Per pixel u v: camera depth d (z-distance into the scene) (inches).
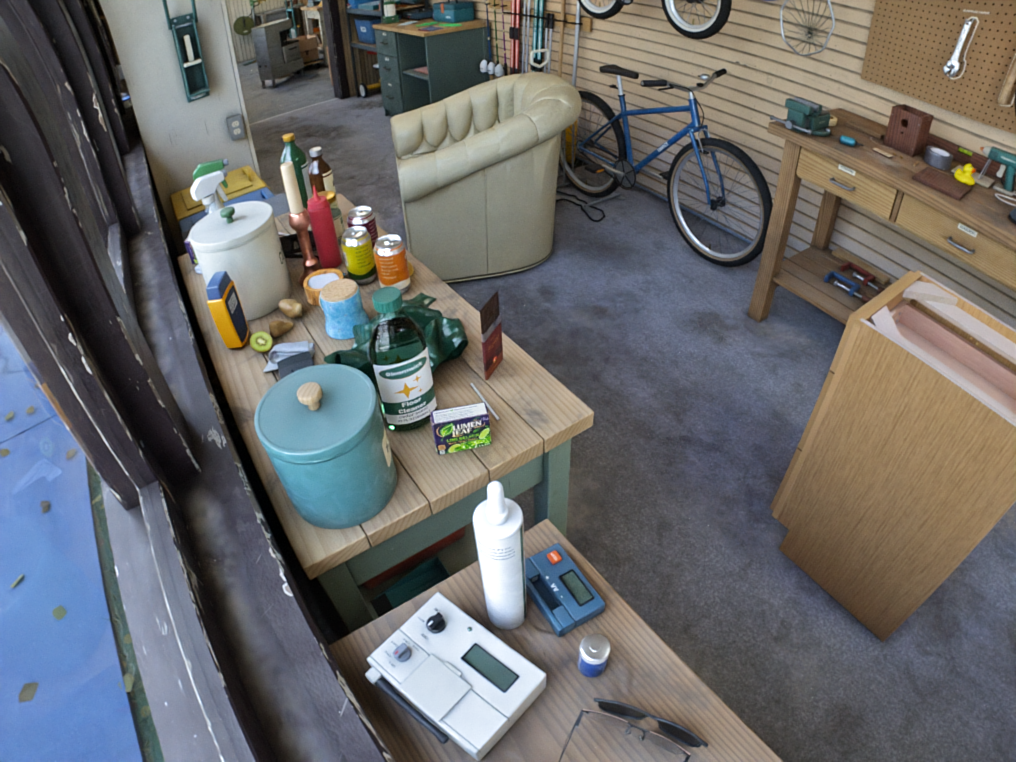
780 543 67.34
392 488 34.01
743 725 23.50
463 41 157.26
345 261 49.76
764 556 66.20
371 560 35.79
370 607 58.11
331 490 30.07
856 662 54.78
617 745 23.34
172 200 91.85
